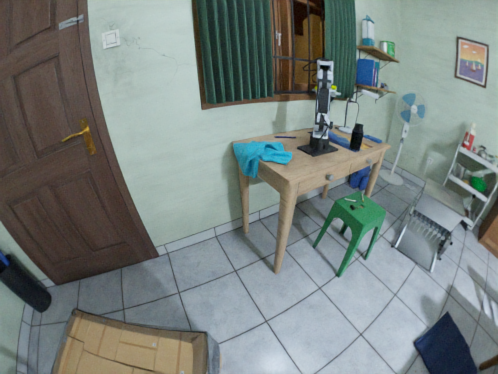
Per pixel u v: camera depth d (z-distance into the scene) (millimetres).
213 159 1122
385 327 691
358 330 731
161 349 433
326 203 1705
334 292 968
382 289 900
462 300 567
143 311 927
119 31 556
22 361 352
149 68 717
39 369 397
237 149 1019
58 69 503
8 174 542
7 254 627
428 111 1412
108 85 667
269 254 1281
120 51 611
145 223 1120
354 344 671
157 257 1293
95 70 600
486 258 684
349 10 822
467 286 621
